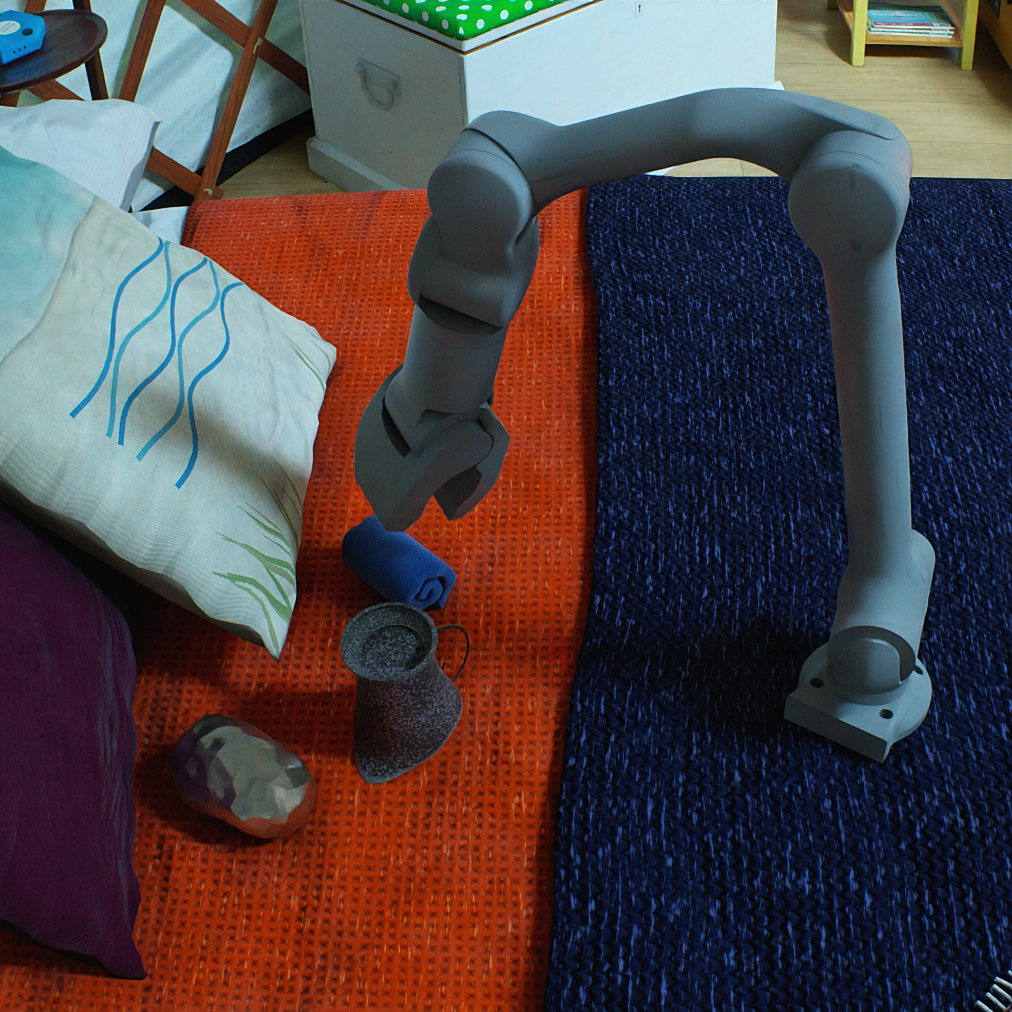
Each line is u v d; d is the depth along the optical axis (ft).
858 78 10.524
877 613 3.169
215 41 9.074
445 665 3.736
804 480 4.170
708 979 2.963
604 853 3.225
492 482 3.536
